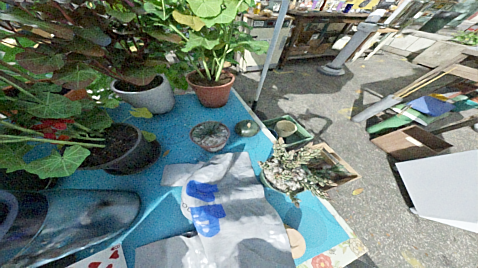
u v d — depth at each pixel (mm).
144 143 258
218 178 256
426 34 2743
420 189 848
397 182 1005
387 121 1181
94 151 215
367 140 1278
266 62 796
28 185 230
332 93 1835
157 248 206
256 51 228
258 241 201
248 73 2125
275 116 1450
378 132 1283
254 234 200
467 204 663
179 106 448
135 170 289
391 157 1158
